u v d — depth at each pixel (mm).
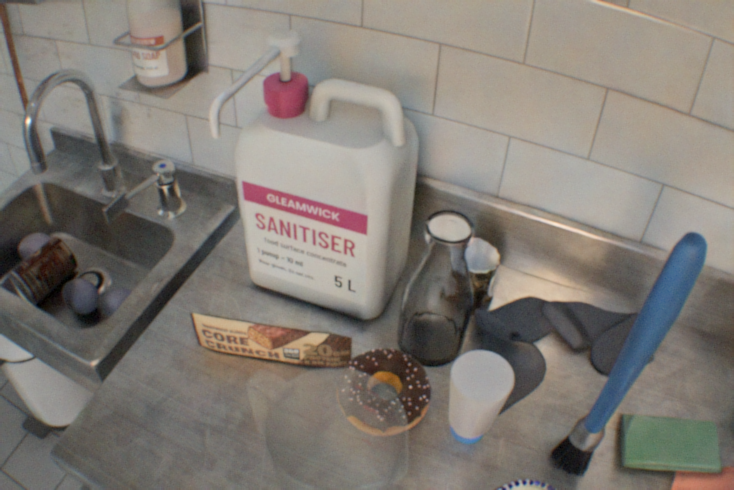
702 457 585
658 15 550
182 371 685
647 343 442
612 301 789
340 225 654
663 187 675
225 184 965
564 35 613
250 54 801
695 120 603
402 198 682
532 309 770
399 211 686
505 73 673
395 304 775
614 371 489
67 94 1017
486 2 626
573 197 741
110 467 584
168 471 589
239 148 648
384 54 722
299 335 661
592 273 773
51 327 788
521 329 745
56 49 951
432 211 820
